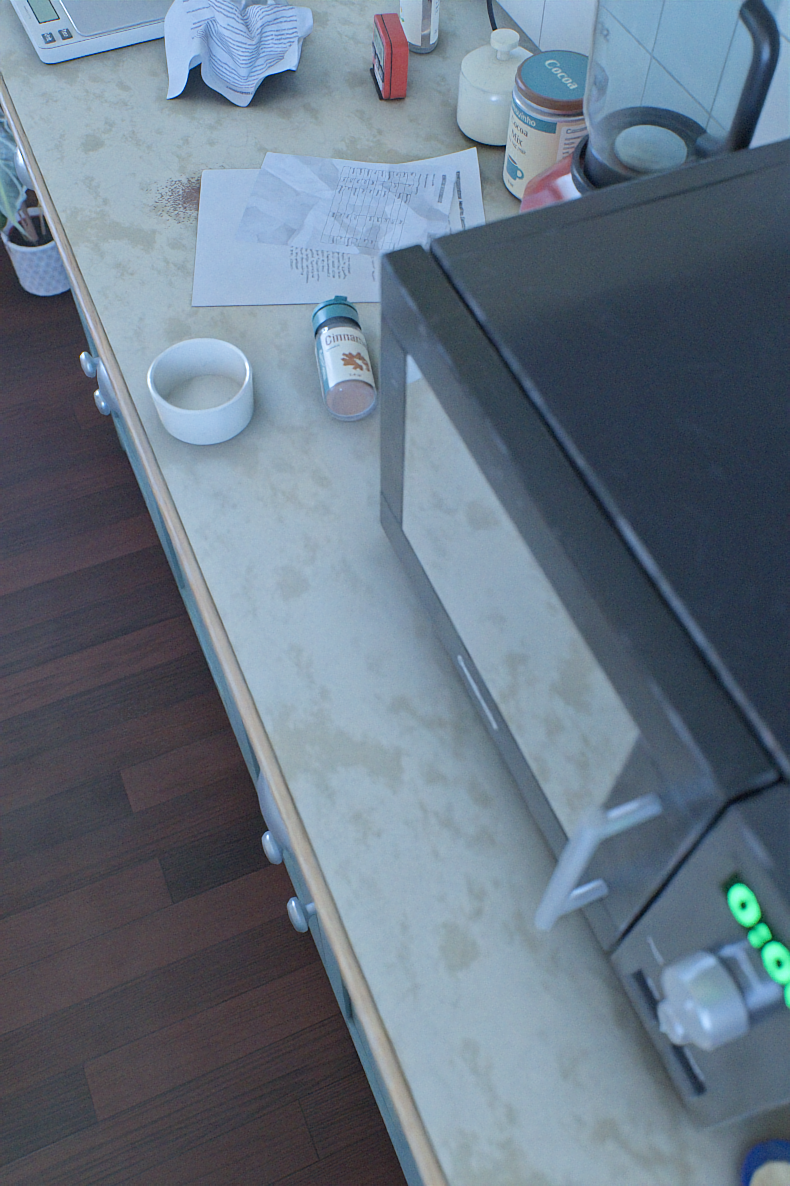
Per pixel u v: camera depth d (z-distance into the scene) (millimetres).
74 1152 1421
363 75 1210
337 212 1077
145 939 1573
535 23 1231
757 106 705
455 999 667
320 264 1035
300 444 912
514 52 1100
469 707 778
